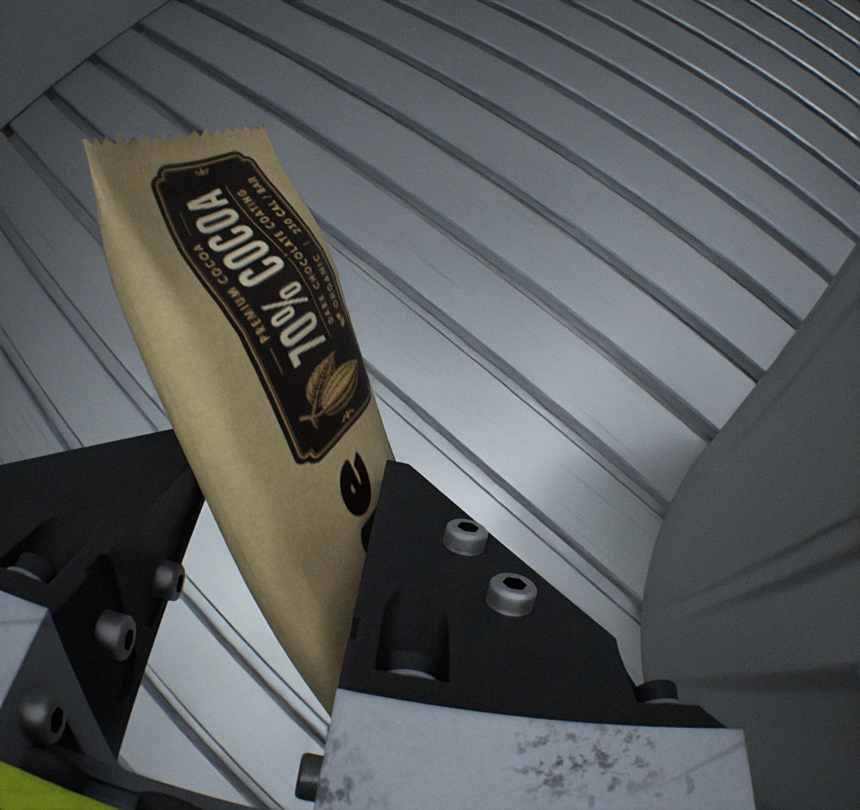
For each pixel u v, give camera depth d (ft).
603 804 0.173
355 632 0.256
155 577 0.311
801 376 0.552
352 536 0.376
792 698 0.454
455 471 1.125
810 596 0.436
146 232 0.287
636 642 1.001
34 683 0.185
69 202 1.458
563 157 1.365
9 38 1.371
